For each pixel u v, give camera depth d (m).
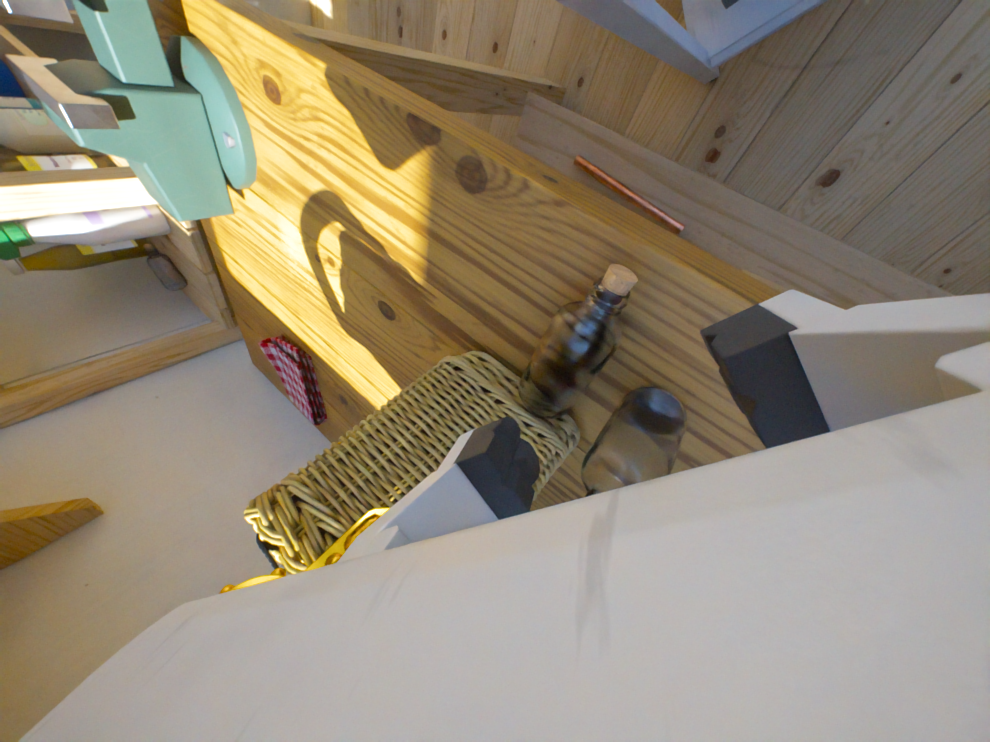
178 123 0.301
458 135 0.205
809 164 0.719
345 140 0.255
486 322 0.259
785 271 0.682
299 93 0.260
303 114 0.269
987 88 0.562
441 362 0.243
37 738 0.051
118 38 0.257
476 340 0.275
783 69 0.679
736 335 0.053
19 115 0.615
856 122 0.657
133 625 0.448
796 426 0.050
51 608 0.438
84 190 0.462
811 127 0.693
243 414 0.673
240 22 0.261
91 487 0.531
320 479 0.181
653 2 0.385
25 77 0.257
